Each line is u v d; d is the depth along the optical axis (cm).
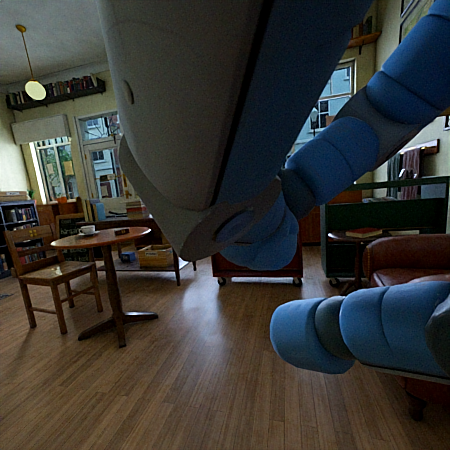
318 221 361.9
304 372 128.8
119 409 116.9
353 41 349.5
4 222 357.1
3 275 354.1
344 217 215.1
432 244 136.6
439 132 219.3
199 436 100.6
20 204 405.4
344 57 370.6
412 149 246.1
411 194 251.3
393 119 7.3
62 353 164.5
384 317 5.8
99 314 215.4
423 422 99.0
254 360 141.3
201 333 173.1
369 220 211.0
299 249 229.1
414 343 5.3
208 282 267.4
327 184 7.7
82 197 542.5
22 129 534.3
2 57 428.7
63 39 392.4
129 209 269.3
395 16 297.6
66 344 174.5
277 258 8.3
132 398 122.5
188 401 117.7
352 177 8.0
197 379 130.9
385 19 325.2
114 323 185.6
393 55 7.1
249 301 214.6
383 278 129.0
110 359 153.7
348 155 7.6
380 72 7.4
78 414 116.6
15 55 425.1
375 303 6.2
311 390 117.4
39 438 107.3
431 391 91.3
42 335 189.6
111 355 157.5
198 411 111.8
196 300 226.2
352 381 120.5
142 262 287.2
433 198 193.9
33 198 579.0
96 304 218.4
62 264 216.6
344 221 216.3
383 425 98.8
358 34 344.8
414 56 6.5
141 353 156.8
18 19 346.6
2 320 221.9
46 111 524.0
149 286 271.2
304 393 116.1
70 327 197.6
